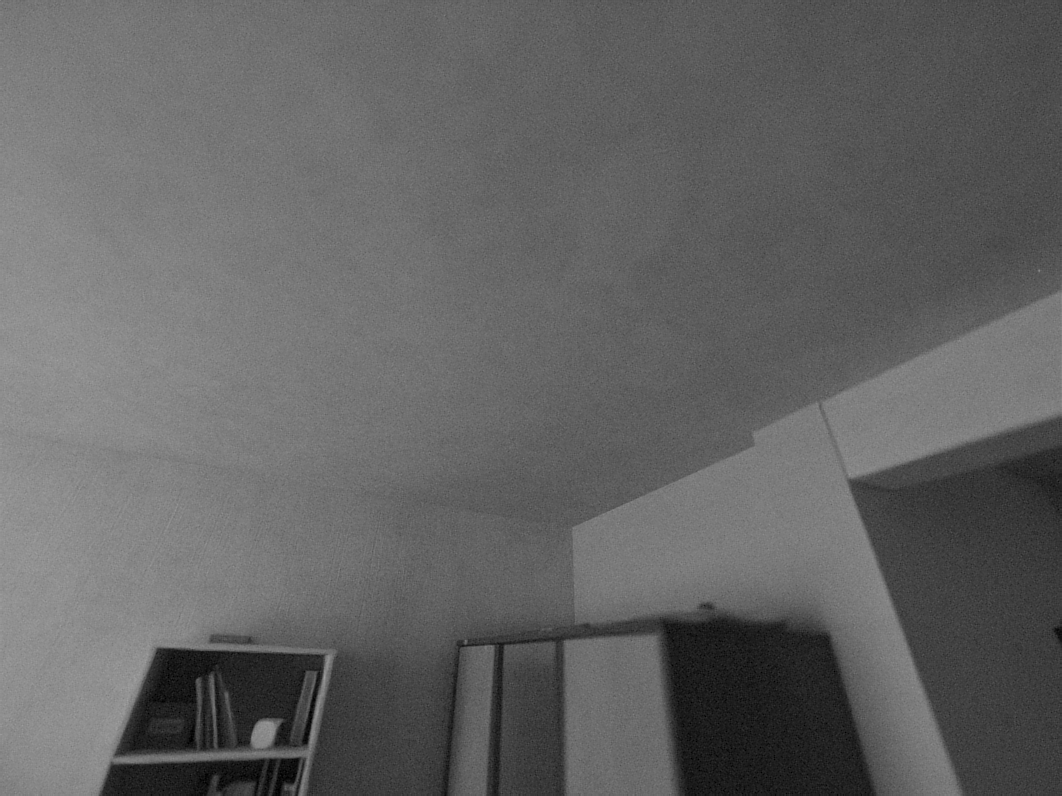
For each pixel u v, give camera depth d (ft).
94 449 6.445
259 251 3.259
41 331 4.148
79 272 3.492
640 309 3.662
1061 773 3.711
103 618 5.693
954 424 3.687
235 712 5.756
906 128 2.404
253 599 6.445
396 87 2.306
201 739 4.975
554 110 2.379
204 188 2.835
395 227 3.045
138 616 5.842
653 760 3.182
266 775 5.076
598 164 2.625
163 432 5.941
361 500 7.721
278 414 5.410
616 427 5.440
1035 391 3.301
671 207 2.853
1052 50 2.090
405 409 5.212
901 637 3.653
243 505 6.927
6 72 2.300
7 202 2.966
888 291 3.412
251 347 4.265
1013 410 3.384
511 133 2.487
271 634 6.351
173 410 5.402
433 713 6.755
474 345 4.136
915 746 3.412
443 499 7.985
